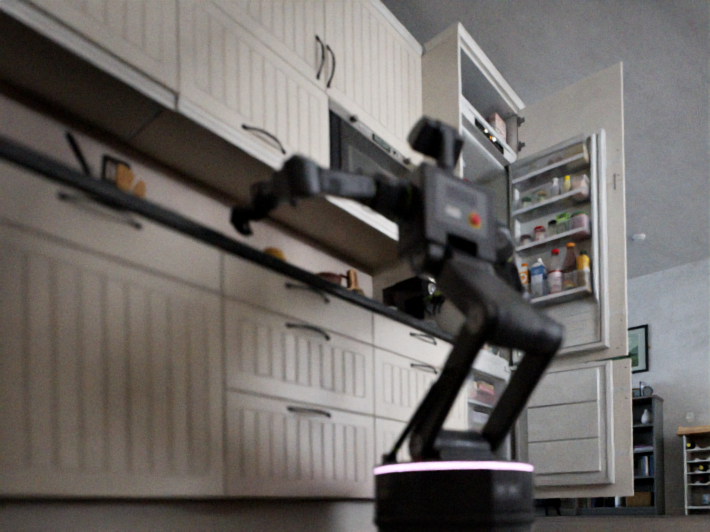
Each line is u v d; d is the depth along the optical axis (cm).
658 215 441.3
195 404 143.1
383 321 204.0
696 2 254.1
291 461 168.1
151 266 134.4
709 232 470.7
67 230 119.7
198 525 150.3
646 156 366.0
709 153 364.2
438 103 256.1
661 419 538.8
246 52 182.5
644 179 392.0
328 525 188.9
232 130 177.9
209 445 146.1
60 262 118.5
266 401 161.1
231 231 216.7
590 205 271.6
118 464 127.4
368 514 205.3
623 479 273.7
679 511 536.3
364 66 229.3
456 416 242.6
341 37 218.7
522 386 158.8
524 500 154.3
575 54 282.1
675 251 505.0
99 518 130.0
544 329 142.6
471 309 136.5
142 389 132.1
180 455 139.5
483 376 286.7
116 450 127.1
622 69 292.4
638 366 559.5
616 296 268.8
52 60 150.3
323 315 179.8
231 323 152.1
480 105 292.4
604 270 266.4
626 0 252.4
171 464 137.8
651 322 552.2
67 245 119.6
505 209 300.1
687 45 277.9
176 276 139.5
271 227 232.4
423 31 266.7
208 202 208.9
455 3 252.3
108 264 126.4
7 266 110.8
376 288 281.2
